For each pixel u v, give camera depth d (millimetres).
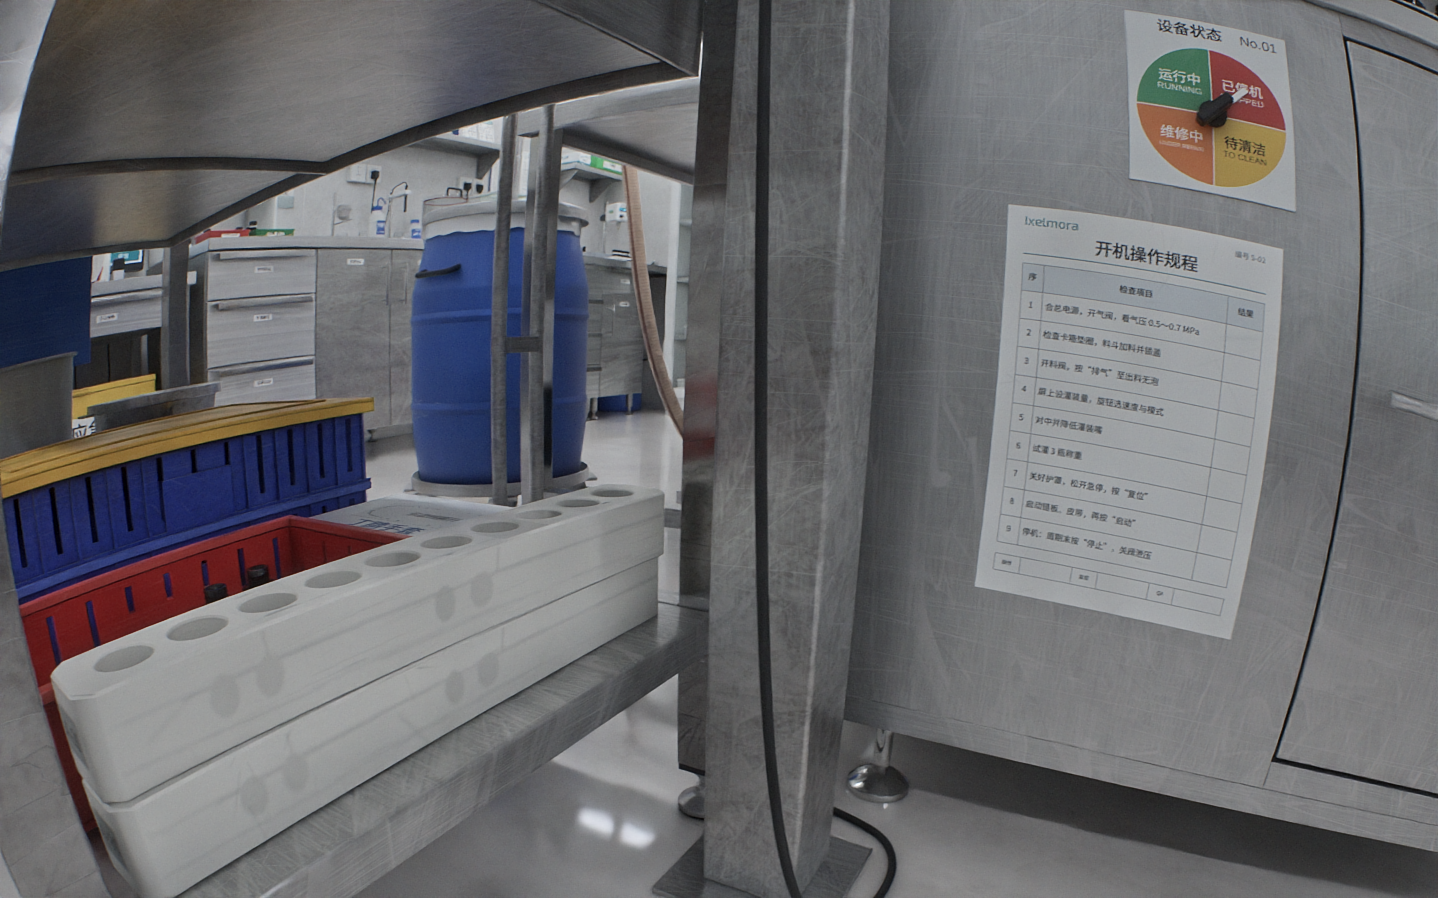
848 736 878
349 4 300
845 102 385
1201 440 489
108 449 436
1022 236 497
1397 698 467
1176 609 536
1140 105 419
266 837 313
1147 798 763
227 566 518
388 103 507
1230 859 654
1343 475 449
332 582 380
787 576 504
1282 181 391
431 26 363
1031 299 511
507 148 776
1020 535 573
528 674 488
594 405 3910
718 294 549
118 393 1754
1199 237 439
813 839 603
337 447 663
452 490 1485
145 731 250
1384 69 306
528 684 490
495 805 709
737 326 463
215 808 284
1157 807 746
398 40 375
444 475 1498
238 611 315
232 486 567
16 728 167
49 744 181
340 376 2413
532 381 948
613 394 3957
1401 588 445
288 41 327
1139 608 549
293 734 323
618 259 3665
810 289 436
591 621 542
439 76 464
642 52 458
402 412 2729
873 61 403
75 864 191
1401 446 415
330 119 516
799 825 565
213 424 526
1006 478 564
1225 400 472
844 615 556
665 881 617
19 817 169
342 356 2395
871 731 891
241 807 298
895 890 627
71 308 775
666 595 677
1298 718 513
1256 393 459
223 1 239
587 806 721
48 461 411
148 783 253
